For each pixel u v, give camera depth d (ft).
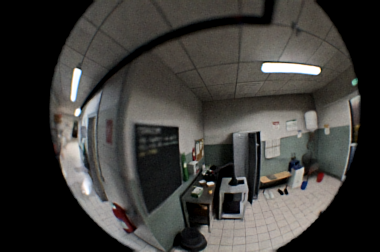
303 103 6.552
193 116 6.565
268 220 2.281
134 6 0.957
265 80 5.153
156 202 1.953
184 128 5.025
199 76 4.837
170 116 3.848
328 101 3.844
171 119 3.899
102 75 3.076
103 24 0.888
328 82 3.415
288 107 7.036
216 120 8.626
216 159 7.916
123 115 1.838
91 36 0.911
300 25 1.149
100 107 2.559
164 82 3.563
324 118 4.507
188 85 5.779
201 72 4.481
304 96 6.603
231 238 1.747
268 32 1.966
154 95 2.964
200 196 3.506
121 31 1.513
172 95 4.130
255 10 1.354
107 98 2.400
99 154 2.107
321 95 4.792
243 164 5.864
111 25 1.114
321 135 4.784
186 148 4.953
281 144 6.635
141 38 2.079
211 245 1.384
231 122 8.254
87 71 2.202
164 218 1.904
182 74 4.539
